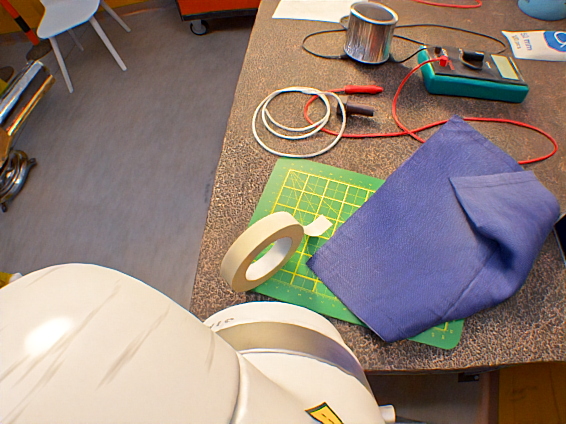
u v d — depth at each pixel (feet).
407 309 1.154
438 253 1.259
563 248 1.193
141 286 0.205
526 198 1.267
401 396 3.619
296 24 2.006
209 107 5.803
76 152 5.784
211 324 0.513
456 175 1.419
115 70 6.716
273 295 1.293
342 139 1.572
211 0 5.856
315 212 1.419
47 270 0.185
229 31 6.779
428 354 1.141
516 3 2.028
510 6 2.016
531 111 1.559
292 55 1.865
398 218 1.353
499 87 1.506
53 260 4.874
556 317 1.106
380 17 1.681
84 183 5.437
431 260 1.248
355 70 1.766
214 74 6.177
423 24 1.920
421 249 1.275
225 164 1.579
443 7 2.032
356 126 1.598
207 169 5.239
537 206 1.199
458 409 3.428
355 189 1.445
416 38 1.868
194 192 5.089
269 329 0.370
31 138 6.208
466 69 1.527
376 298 1.215
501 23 1.927
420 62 1.680
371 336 1.198
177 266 4.622
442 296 1.151
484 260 1.227
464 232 1.286
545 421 2.316
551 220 1.174
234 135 1.647
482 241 1.251
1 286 3.926
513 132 1.508
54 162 5.770
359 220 1.371
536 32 1.777
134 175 5.362
